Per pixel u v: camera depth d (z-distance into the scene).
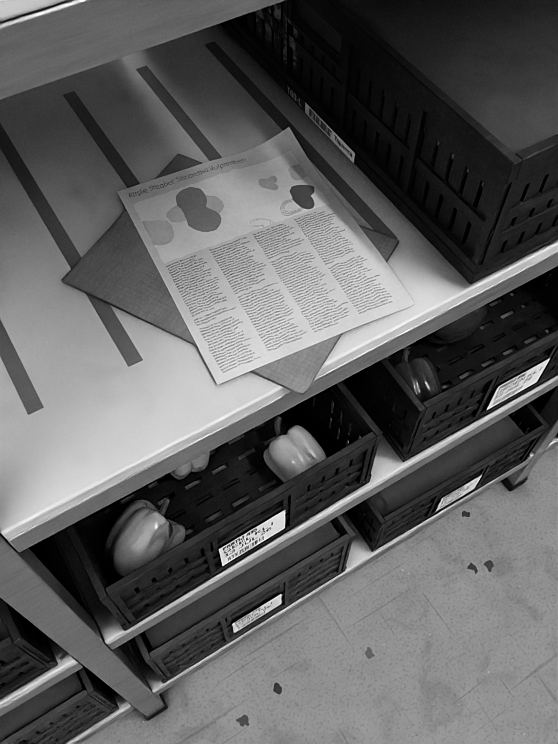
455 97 0.732
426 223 0.742
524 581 1.606
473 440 1.458
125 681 1.147
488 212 0.646
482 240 0.673
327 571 1.350
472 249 0.702
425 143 0.692
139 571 0.831
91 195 0.801
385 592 1.594
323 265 0.739
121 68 0.923
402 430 1.035
